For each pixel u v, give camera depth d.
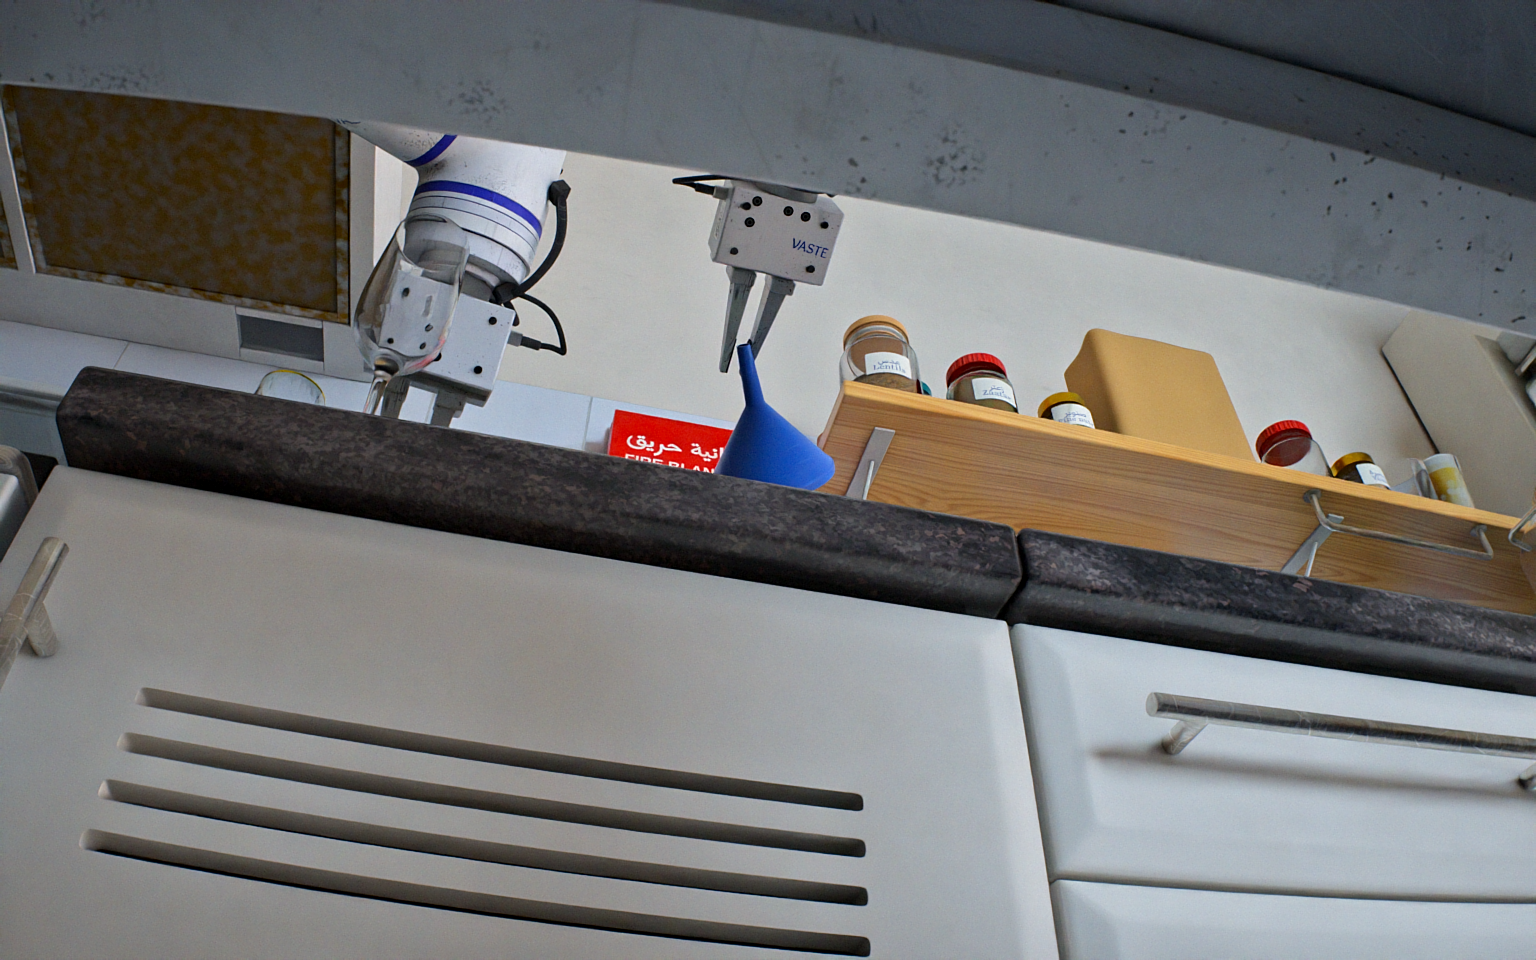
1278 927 0.494
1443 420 1.903
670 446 1.377
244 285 1.317
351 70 0.206
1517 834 0.563
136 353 1.367
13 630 0.412
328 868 0.420
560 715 0.491
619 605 0.539
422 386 0.802
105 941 0.379
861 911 0.459
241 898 0.403
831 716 0.522
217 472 0.538
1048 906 0.484
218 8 0.196
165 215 1.243
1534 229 0.222
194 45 0.201
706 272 1.760
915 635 0.567
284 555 0.513
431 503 0.551
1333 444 1.850
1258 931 0.490
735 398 1.574
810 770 0.500
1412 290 0.236
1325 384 1.976
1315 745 0.576
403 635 0.499
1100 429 1.434
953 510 1.382
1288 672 0.613
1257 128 0.210
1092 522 1.393
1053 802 0.523
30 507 0.529
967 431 1.285
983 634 0.580
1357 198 0.220
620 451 1.352
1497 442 1.762
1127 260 2.101
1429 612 0.642
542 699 0.494
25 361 1.315
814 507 0.584
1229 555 1.435
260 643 0.479
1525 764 0.601
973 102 0.209
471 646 0.504
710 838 0.484
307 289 1.321
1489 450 1.778
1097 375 1.459
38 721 0.428
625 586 0.547
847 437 1.296
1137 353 1.488
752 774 0.492
